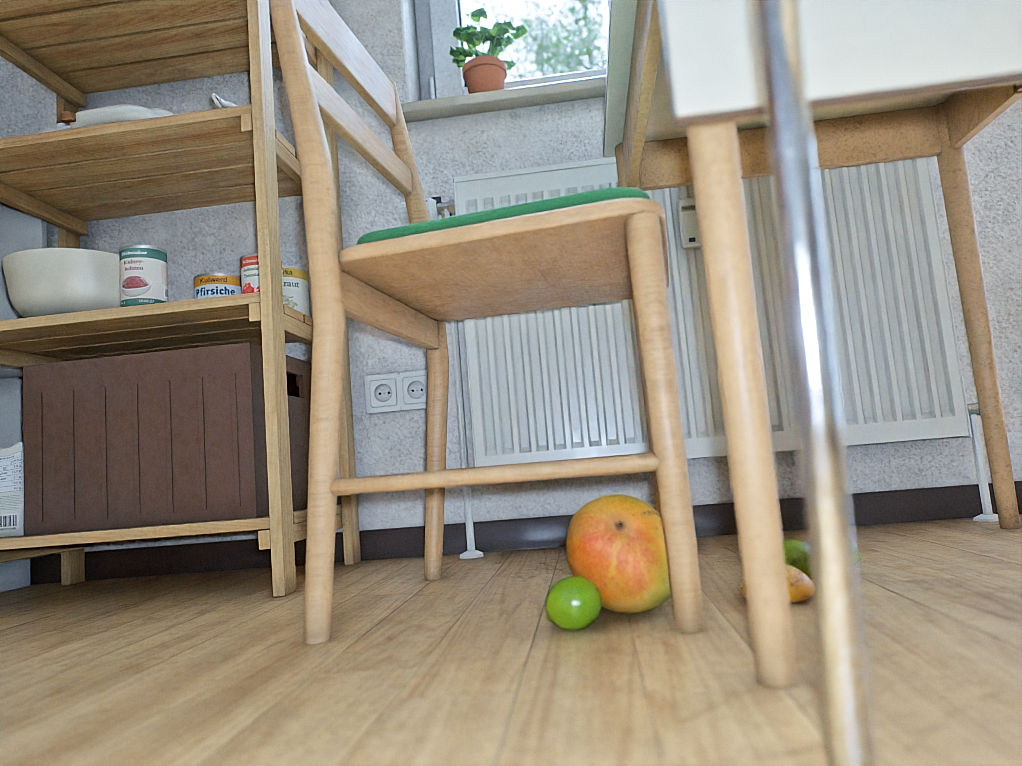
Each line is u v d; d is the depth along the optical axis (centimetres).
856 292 130.6
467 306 105.8
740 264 52.5
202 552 147.4
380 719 49.8
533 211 74.7
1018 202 138.1
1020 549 95.1
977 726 40.5
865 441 127.2
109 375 116.9
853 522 134.1
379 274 84.9
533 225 73.1
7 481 119.7
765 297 132.0
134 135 120.3
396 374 146.8
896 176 132.0
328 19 96.8
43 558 151.0
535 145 149.8
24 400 118.0
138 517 113.8
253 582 125.0
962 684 47.3
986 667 50.2
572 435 133.5
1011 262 137.1
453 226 77.1
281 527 108.1
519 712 48.9
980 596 71.0
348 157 154.0
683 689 50.8
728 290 52.4
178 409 115.0
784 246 35.0
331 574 76.2
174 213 157.0
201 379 114.9
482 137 151.2
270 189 115.6
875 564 92.9
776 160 35.2
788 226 34.8
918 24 45.9
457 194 140.2
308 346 150.5
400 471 145.6
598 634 68.4
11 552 127.9
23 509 119.4
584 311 135.8
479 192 139.8
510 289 97.6
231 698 57.7
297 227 153.6
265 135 115.6
